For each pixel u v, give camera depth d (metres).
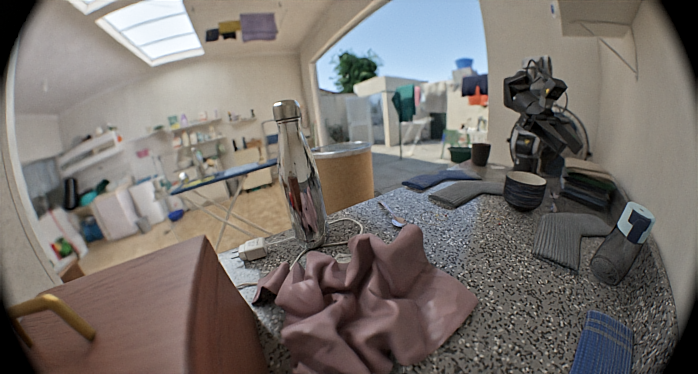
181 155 2.829
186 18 1.370
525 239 0.242
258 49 2.874
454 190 0.450
